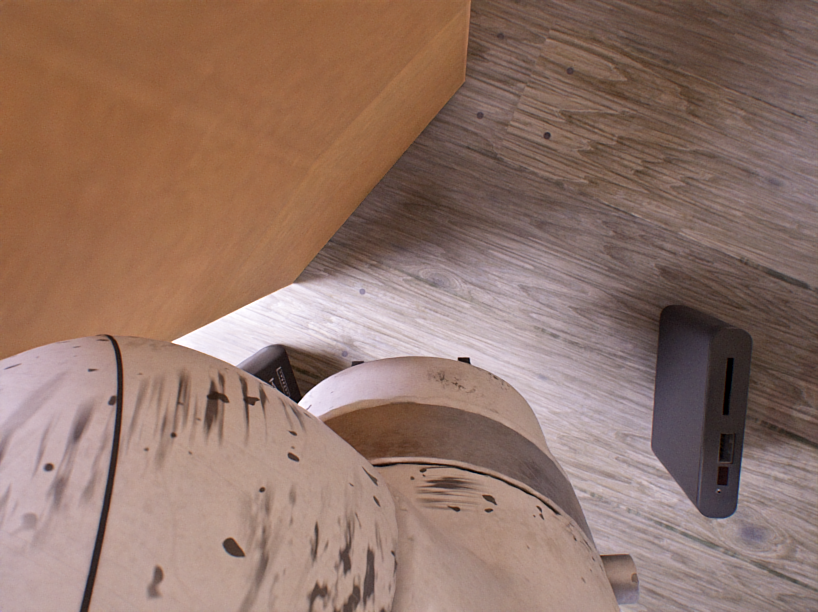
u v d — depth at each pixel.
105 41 0.087
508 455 0.116
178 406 0.057
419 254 0.333
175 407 0.057
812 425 0.329
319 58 0.138
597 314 0.330
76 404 0.053
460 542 0.086
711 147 0.313
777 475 0.334
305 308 0.343
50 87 0.085
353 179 0.274
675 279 0.324
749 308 0.323
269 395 0.069
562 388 0.337
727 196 0.315
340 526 0.057
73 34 0.082
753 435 0.332
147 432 0.052
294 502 0.055
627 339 0.330
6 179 0.087
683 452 0.286
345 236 0.335
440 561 0.067
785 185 0.312
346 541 0.056
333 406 0.158
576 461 0.343
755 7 0.302
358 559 0.055
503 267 0.331
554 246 0.327
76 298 0.121
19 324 0.109
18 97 0.081
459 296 0.335
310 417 0.072
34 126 0.086
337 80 0.157
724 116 0.310
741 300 0.322
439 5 0.169
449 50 0.225
